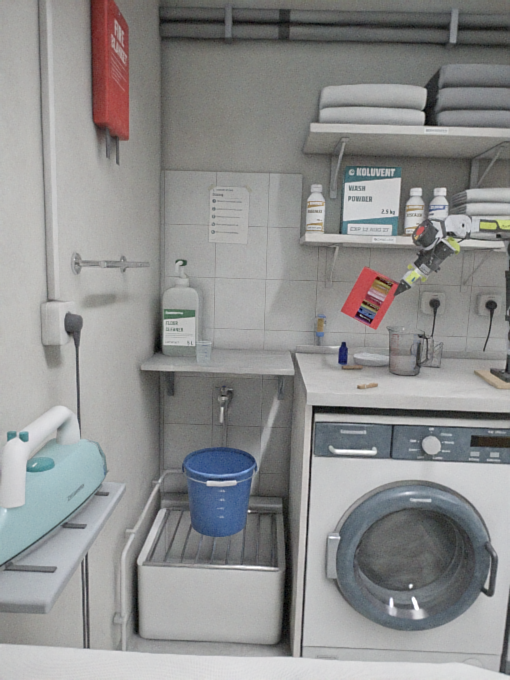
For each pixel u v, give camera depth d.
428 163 1.861
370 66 1.814
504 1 1.771
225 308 1.950
